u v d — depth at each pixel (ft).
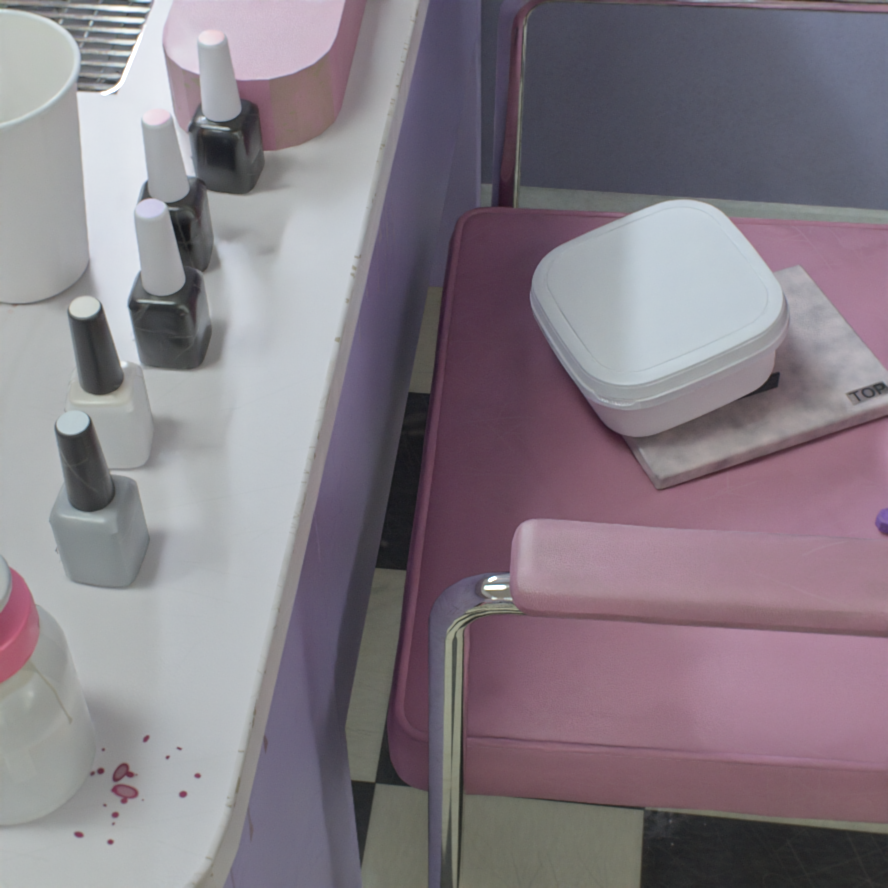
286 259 2.720
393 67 3.053
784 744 3.271
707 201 6.055
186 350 2.523
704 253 3.691
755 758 3.255
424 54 4.176
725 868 4.734
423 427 5.847
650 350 3.549
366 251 2.783
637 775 3.298
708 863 4.745
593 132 5.910
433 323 6.183
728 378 3.619
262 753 2.765
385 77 3.034
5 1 3.219
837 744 3.267
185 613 2.262
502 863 4.755
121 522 2.210
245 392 2.528
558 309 3.674
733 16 5.497
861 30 5.478
